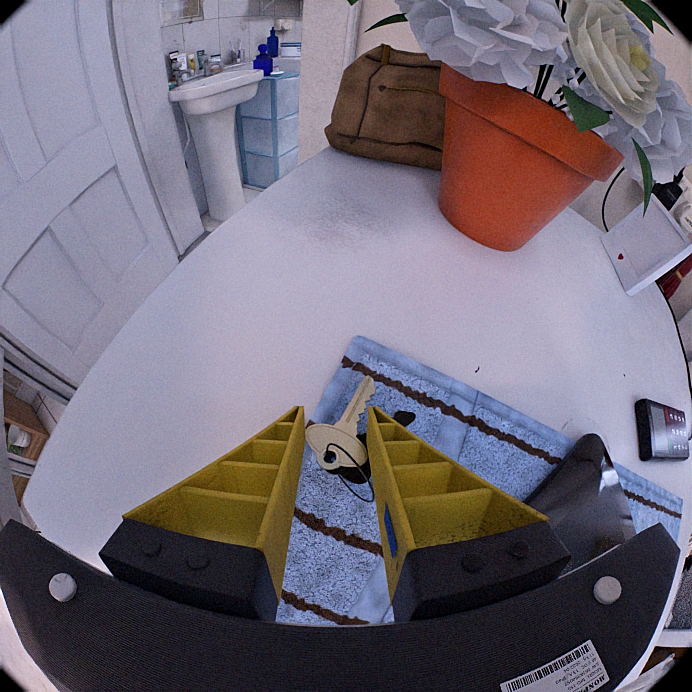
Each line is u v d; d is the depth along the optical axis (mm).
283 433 103
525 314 184
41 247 520
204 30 701
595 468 116
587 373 165
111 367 138
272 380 145
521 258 217
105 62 358
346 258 191
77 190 568
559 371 163
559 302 197
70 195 550
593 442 124
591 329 187
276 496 61
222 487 75
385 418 110
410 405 140
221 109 858
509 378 157
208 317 160
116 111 541
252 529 61
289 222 206
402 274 189
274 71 1022
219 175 1226
